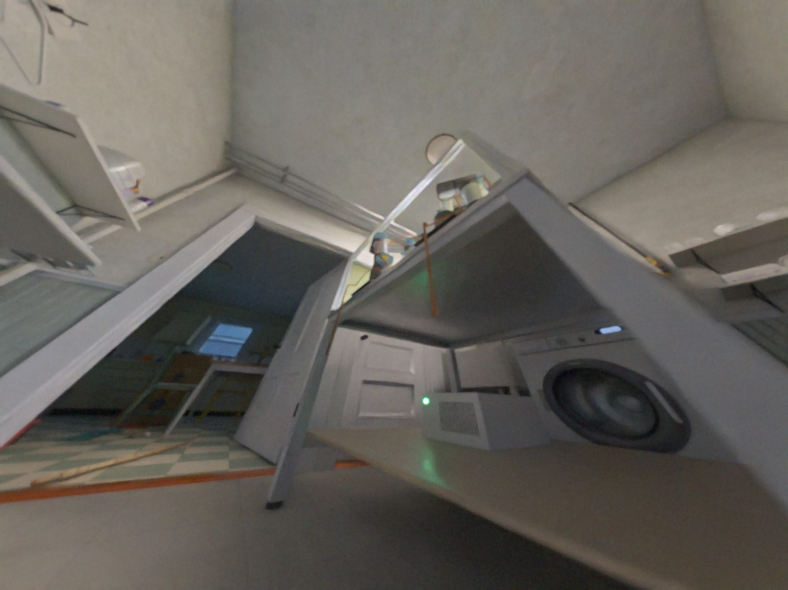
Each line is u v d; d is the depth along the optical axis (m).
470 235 0.505
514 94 1.423
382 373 1.573
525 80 1.360
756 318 1.031
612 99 1.426
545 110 1.492
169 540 0.474
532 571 0.429
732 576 0.155
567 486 0.324
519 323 1.126
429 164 1.859
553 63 1.289
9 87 0.603
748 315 1.046
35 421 0.857
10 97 0.615
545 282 0.753
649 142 1.644
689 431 0.714
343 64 1.327
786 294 1.002
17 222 0.560
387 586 0.379
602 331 1.016
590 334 1.049
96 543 0.455
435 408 0.765
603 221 1.832
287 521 0.567
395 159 1.832
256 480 0.837
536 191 0.368
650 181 1.686
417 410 1.537
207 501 0.655
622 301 0.204
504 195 0.438
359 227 2.538
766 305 1.030
